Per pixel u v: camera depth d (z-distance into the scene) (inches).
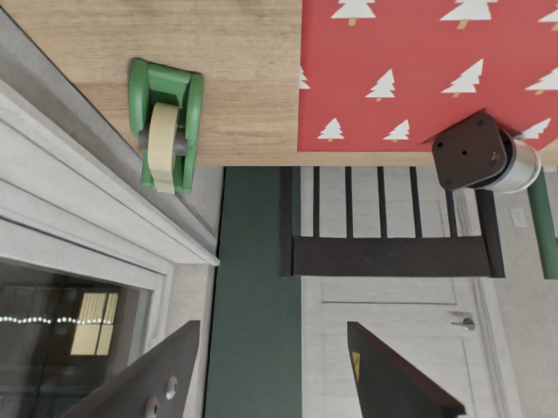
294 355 33.12
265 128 13.27
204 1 7.99
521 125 12.82
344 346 62.54
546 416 55.34
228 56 9.66
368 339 3.86
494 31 8.70
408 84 10.67
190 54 9.60
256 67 10.06
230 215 38.87
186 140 10.83
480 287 63.69
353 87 10.86
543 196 21.75
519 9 8.09
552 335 59.92
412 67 9.96
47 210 16.49
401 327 63.24
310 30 8.75
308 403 58.88
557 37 8.87
